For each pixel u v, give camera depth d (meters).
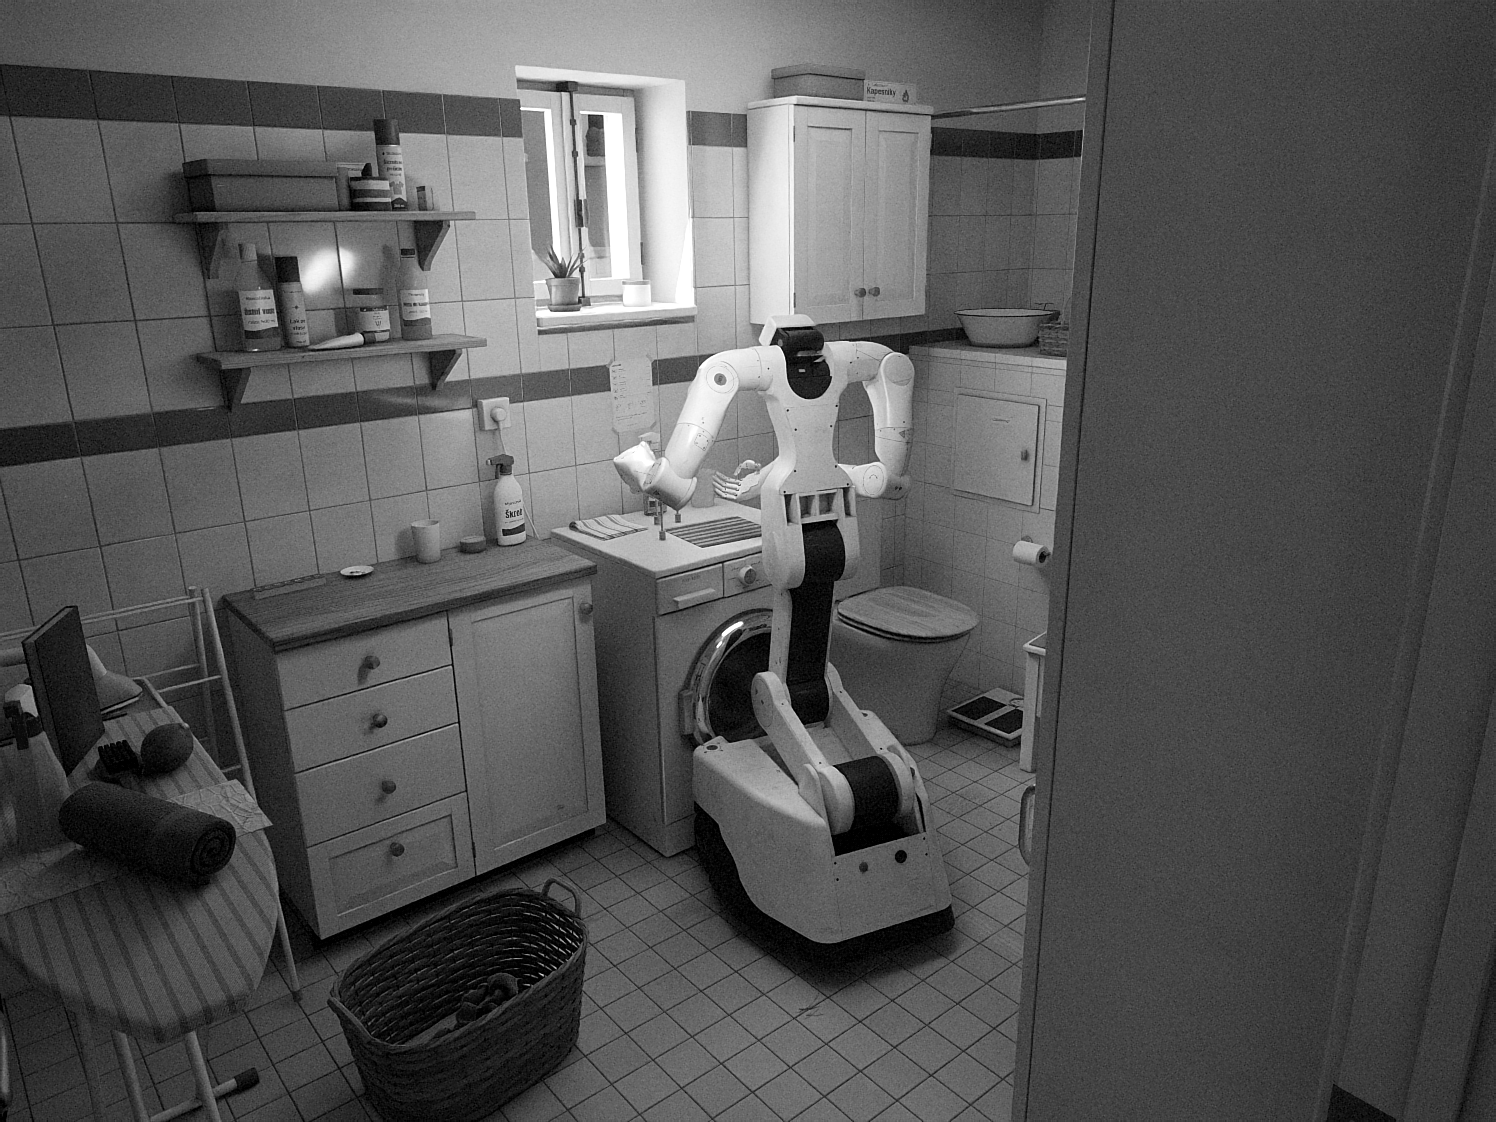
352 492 2.723
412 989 2.305
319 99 2.468
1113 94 0.843
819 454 2.518
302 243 2.514
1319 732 0.822
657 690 2.803
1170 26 0.798
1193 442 0.852
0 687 1.835
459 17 2.638
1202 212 0.808
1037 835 1.065
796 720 2.639
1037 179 4.157
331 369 2.621
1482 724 0.640
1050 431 3.531
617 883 2.866
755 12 3.186
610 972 2.523
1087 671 0.976
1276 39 0.744
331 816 2.487
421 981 2.325
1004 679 3.905
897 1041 2.297
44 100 2.144
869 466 2.572
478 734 2.691
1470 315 0.610
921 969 2.518
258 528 2.595
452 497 2.902
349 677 2.439
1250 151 0.772
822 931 2.432
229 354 2.383
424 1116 2.032
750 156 3.259
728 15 3.129
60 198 2.197
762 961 2.553
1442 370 0.707
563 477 3.111
